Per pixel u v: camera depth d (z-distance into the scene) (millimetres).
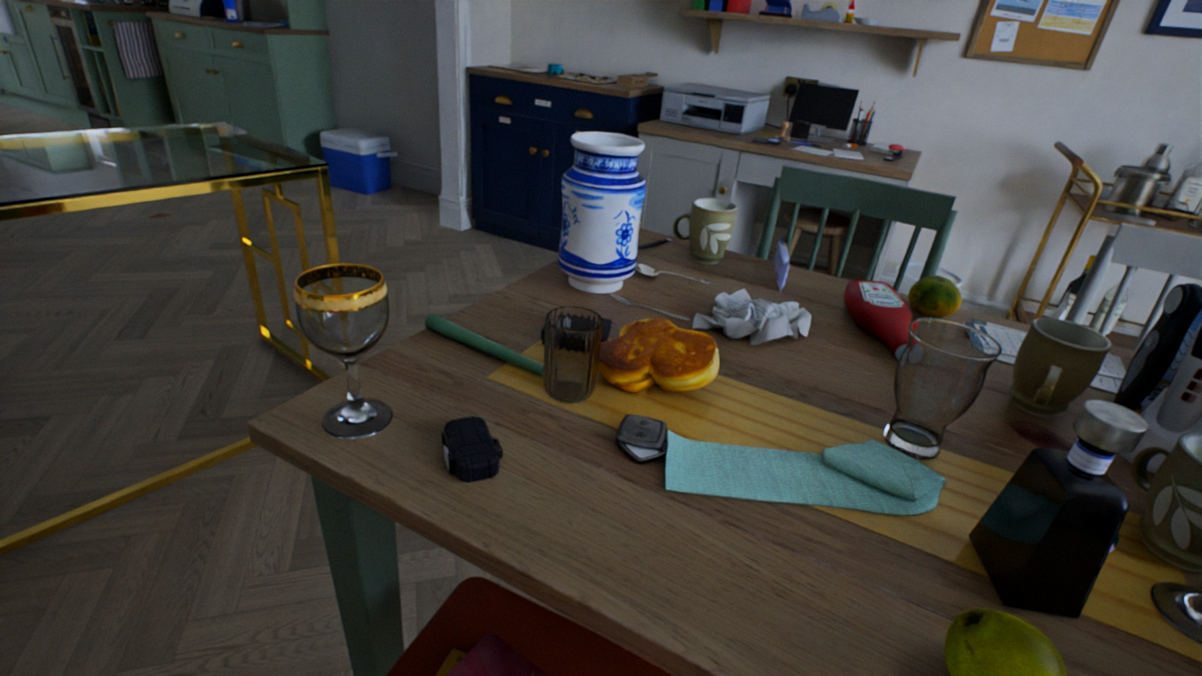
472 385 739
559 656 754
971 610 431
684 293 1040
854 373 845
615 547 534
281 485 1592
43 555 1345
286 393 1948
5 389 1846
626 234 959
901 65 2534
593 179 912
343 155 3819
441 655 743
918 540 571
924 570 541
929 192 1311
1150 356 748
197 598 1285
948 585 528
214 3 4014
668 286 1061
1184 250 1172
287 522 1485
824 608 496
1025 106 2390
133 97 4435
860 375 841
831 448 670
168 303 2406
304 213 3475
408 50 3706
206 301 2447
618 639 478
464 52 3054
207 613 1256
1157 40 2145
